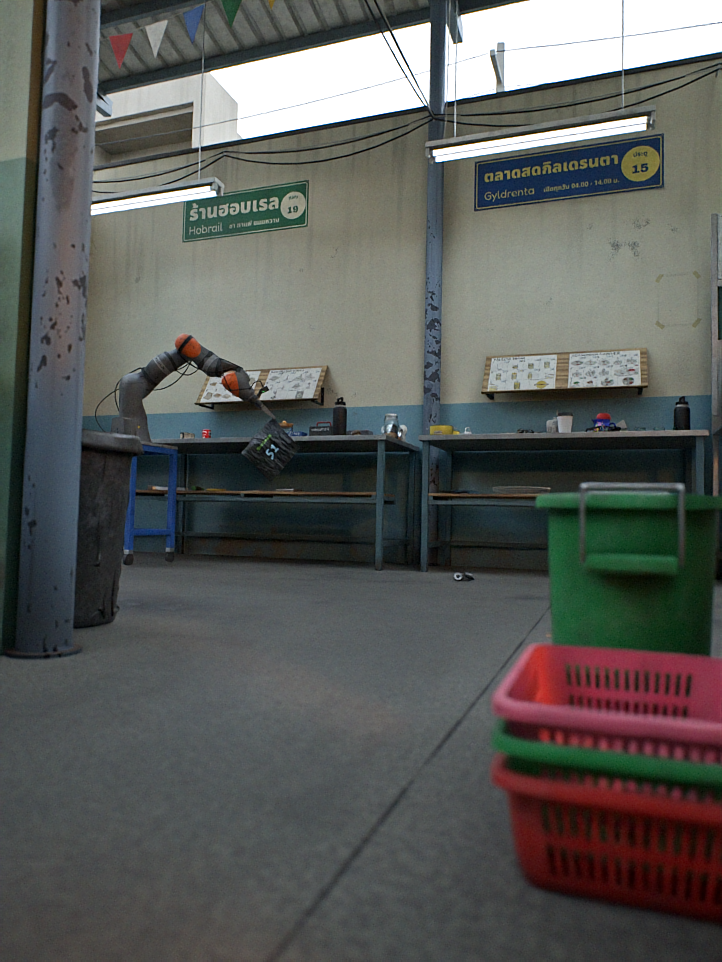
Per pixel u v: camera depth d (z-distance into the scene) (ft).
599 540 3.025
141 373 14.549
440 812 2.469
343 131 17.116
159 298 18.662
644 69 14.778
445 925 1.784
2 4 5.336
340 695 4.052
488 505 14.299
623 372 14.214
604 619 3.007
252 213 17.839
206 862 2.078
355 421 16.561
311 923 1.779
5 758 2.906
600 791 1.843
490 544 15.086
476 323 15.716
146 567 13.085
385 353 16.407
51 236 5.063
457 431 14.220
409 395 16.148
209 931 1.735
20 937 1.694
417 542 15.878
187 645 5.474
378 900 1.893
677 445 13.460
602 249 14.889
